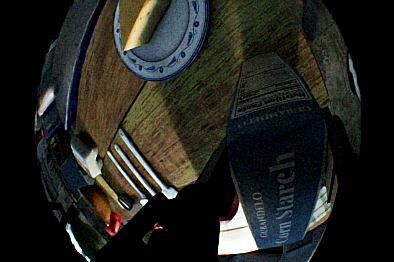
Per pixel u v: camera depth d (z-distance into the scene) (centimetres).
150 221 5.9
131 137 31.9
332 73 62.9
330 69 62.7
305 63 14.4
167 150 29.5
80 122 40.9
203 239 5.9
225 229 37.6
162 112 25.6
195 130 25.0
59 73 37.7
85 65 27.6
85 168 39.9
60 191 148.5
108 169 46.0
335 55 54.8
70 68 32.2
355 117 58.3
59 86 41.8
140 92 25.4
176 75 20.0
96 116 34.3
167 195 36.2
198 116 23.6
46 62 66.7
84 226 12.3
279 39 14.6
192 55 18.0
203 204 6.0
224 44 17.5
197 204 5.5
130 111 28.3
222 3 14.9
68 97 40.6
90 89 30.5
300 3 52.6
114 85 26.8
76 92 169.7
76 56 28.8
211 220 6.2
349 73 49.0
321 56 63.0
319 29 54.2
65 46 29.1
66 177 159.5
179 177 32.2
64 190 165.8
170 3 16.2
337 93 66.1
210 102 21.8
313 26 56.2
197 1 14.6
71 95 42.6
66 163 169.6
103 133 36.4
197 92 21.8
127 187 45.9
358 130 57.4
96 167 40.9
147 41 19.2
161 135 28.2
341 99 65.5
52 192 134.5
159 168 33.2
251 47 16.5
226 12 15.4
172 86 22.7
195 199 5.7
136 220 6.1
